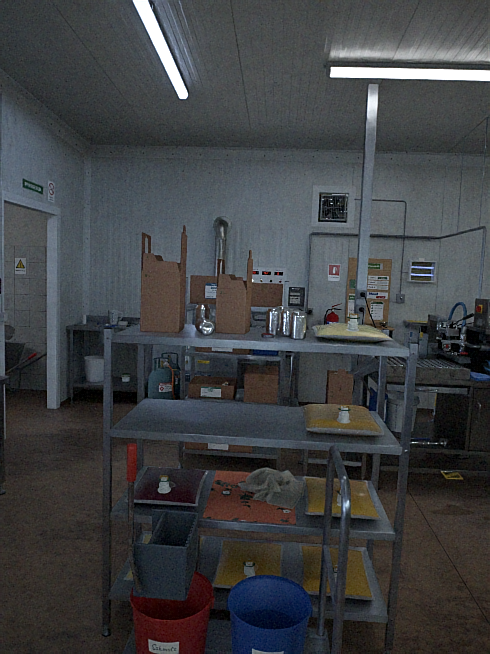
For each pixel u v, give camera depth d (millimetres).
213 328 1939
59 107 4529
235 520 1921
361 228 3877
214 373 5164
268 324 2063
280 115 4514
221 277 2029
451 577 2490
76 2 2864
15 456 3877
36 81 3978
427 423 4129
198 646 1555
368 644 2003
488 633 2085
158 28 3020
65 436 4401
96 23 3089
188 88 4016
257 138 5185
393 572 1878
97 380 5594
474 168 5449
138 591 1480
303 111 4394
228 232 5706
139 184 5732
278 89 3959
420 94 3921
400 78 3493
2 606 2136
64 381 5452
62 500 3170
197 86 3971
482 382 3419
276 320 2053
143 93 4151
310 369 5793
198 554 1810
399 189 5529
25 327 5990
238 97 4151
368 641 2020
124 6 2890
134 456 1440
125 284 5855
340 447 1847
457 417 3645
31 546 2621
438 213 5521
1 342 4134
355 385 3996
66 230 5318
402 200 5519
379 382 2284
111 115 4691
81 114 4690
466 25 2922
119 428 1919
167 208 5735
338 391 3667
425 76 3438
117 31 3173
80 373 5897
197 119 4705
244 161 5622
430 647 1995
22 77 3910
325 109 4328
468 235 5521
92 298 5902
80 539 2715
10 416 4920
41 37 3281
